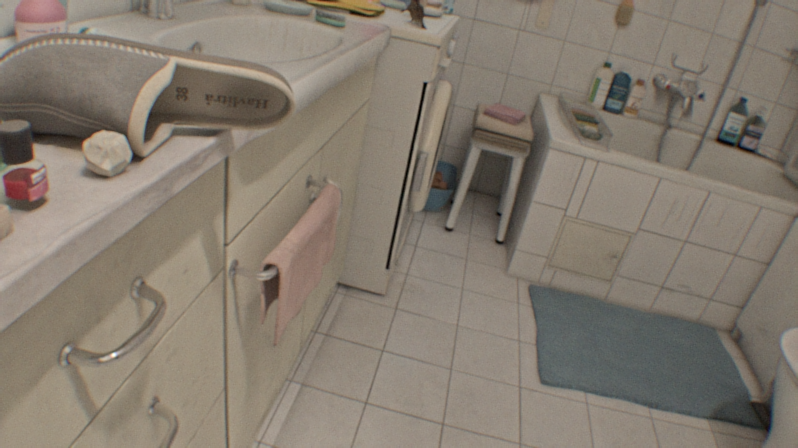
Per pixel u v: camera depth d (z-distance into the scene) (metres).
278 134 0.725
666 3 1.969
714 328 1.842
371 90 1.362
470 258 1.987
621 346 1.645
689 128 2.181
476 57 2.247
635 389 1.467
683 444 1.309
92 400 0.415
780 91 2.010
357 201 1.527
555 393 1.421
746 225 1.638
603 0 2.023
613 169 1.657
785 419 1.017
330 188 0.903
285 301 0.738
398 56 1.306
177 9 1.022
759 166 2.069
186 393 0.619
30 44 0.359
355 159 1.344
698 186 1.614
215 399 0.730
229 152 0.499
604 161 1.648
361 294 1.674
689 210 1.661
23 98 0.363
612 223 1.744
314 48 1.111
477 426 1.276
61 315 0.353
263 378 0.972
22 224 0.297
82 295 0.374
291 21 1.107
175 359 0.567
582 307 1.807
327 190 0.894
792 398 0.983
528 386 1.431
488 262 1.984
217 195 0.577
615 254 1.794
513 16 2.133
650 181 1.647
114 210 0.337
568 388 1.444
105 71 0.368
